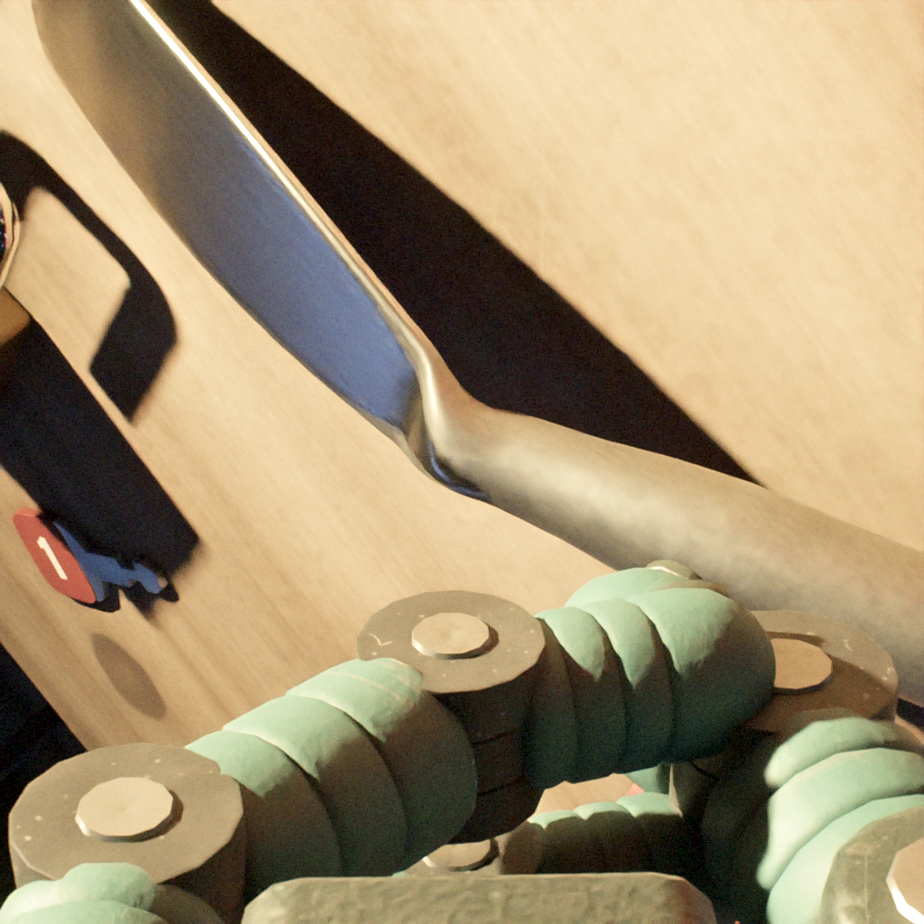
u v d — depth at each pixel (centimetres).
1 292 37.1
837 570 23.3
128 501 39.5
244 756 13.9
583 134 24.4
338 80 26.9
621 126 23.9
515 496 24.6
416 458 25.5
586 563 30.2
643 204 24.5
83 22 28.4
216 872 13.0
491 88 25.0
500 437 24.6
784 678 16.4
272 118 28.4
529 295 27.1
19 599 47.0
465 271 27.7
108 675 46.0
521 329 27.7
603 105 23.9
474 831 15.5
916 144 21.1
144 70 27.2
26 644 48.6
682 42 22.4
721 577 23.6
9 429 41.2
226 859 13.0
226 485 36.3
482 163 26.0
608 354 26.8
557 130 24.7
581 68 23.7
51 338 37.3
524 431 24.6
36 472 41.6
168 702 44.8
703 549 23.6
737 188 23.3
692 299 25.0
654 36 22.6
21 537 43.8
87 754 14.0
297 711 14.5
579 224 25.5
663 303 25.4
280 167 25.2
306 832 13.7
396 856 14.5
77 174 32.9
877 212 22.0
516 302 27.4
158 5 28.5
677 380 26.1
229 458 35.6
